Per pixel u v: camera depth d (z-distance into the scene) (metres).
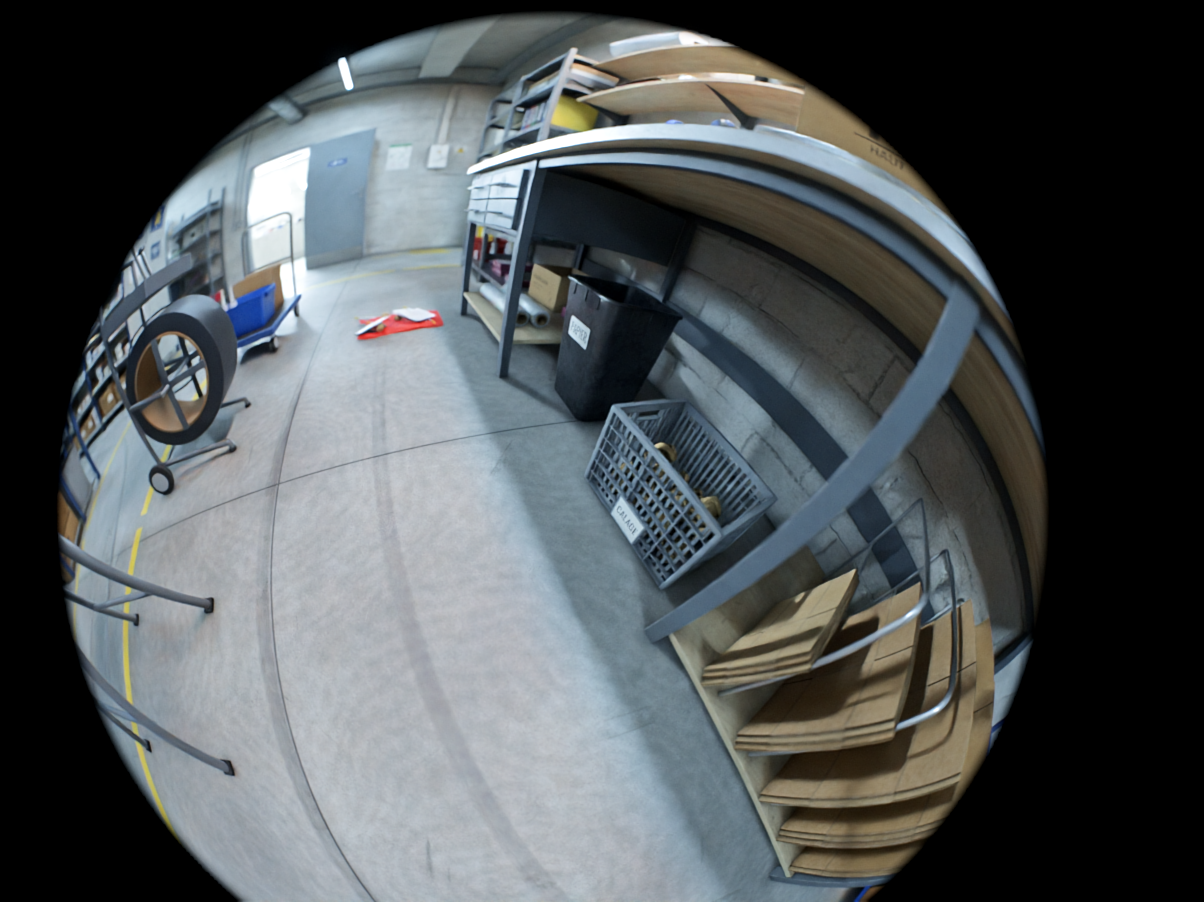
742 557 0.887
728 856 0.331
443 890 0.247
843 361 0.599
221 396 0.579
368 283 1.868
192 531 0.502
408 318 1.349
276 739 0.342
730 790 0.458
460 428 0.959
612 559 0.789
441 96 0.992
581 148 0.361
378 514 0.720
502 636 0.621
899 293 0.187
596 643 0.651
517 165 0.599
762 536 0.968
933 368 0.103
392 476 0.797
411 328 1.334
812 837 0.211
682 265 1.007
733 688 0.494
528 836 0.373
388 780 0.386
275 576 0.549
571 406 1.099
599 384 0.959
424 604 0.622
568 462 0.962
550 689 0.574
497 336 1.115
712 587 0.476
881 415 0.532
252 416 0.811
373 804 0.342
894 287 0.187
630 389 1.031
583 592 0.719
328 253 2.346
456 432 0.944
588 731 0.532
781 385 0.827
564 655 0.622
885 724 0.178
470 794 0.411
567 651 0.629
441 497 0.792
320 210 1.761
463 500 0.801
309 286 1.863
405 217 2.576
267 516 0.625
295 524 0.640
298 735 0.371
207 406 0.553
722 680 0.487
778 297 0.714
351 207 1.951
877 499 0.592
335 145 0.996
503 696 0.547
